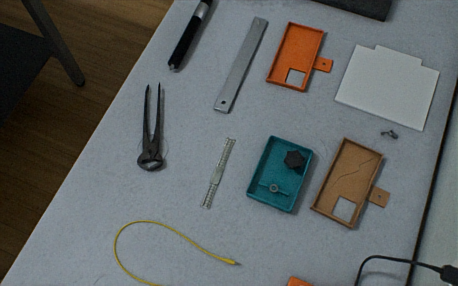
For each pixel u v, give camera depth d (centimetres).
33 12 141.1
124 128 86.4
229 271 74.2
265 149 81.8
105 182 81.7
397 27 94.6
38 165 167.2
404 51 91.9
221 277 73.8
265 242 76.0
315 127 85.1
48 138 171.9
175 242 76.5
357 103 86.5
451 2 97.0
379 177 80.3
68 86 181.9
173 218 78.4
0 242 155.1
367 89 87.7
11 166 167.4
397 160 81.6
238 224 77.5
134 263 75.2
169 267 74.8
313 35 93.9
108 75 183.6
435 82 87.9
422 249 74.4
